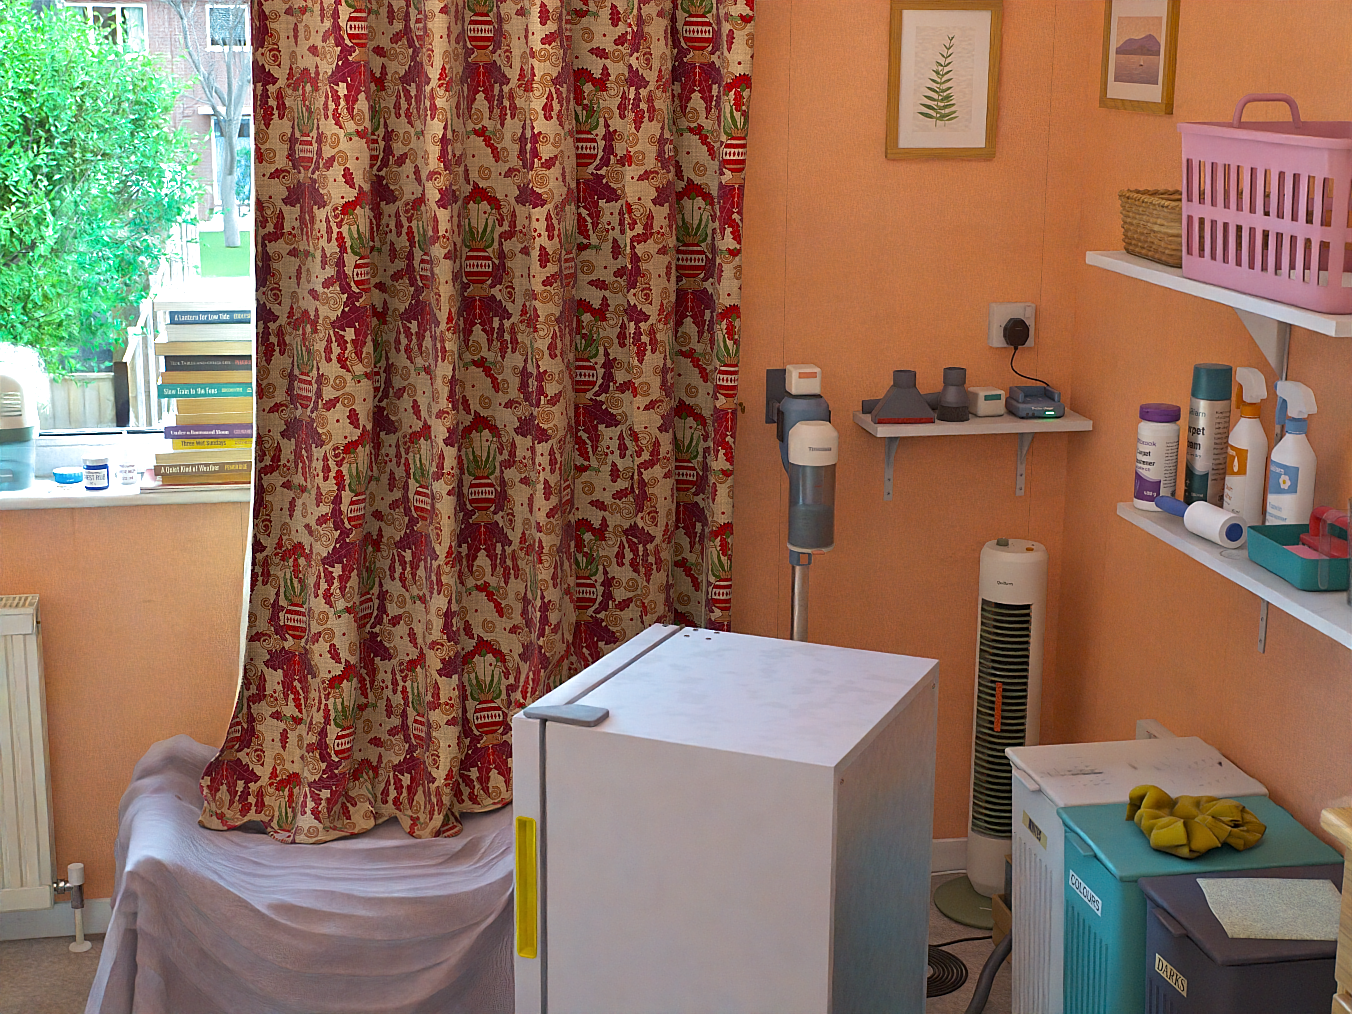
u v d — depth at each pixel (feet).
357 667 12.143
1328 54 10.229
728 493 12.849
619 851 8.823
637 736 8.669
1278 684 10.974
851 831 8.659
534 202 11.945
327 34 11.603
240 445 12.649
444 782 12.075
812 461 12.511
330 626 12.052
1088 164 13.241
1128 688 12.917
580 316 12.636
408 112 12.069
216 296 12.608
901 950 9.615
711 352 12.878
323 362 11.944
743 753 8.485
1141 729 12.466
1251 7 11.001
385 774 12.346
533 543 12.425
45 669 12.781
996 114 13.081
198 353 12.447
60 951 12.943
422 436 12.296
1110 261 10.517
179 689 12.975
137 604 12.798
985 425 13.017
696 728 8.766
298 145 11.983
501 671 12.609
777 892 8.560
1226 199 9.751
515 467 12.486
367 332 11.920
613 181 12.439
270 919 11.087
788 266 13.102
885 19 12.855
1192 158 9.490
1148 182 12.353
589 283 12.598
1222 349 11.473
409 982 11.323
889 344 13.354
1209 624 11.759
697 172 12.637
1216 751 11.404
